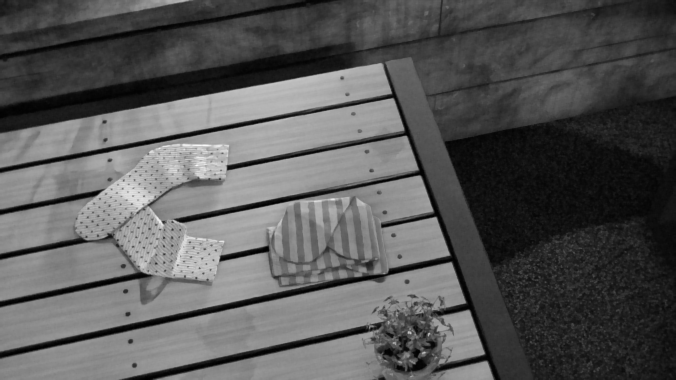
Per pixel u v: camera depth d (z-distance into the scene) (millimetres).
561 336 2213
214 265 1453
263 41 2080
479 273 1444
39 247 1481
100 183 1547
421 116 1620
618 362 2175
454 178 1545
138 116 1627
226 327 1397
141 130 1610
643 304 2259
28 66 1978
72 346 1382
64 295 1430
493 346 1375
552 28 2273
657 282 2292
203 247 1471
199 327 1397
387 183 1542
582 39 2332
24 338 1390
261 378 1351
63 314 1412
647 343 2201
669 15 2337
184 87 2061
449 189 1533
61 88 2050
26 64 1973
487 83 2393
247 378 1351
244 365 1362
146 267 1440
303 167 1562
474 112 2465
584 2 2223
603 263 2324
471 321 1399
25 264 1462
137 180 1545
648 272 2308
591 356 2184
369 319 1402
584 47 2358
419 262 1457
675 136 2544
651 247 2348
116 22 1906
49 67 1994
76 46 1950
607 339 2208
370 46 2172
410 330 1218
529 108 2507
